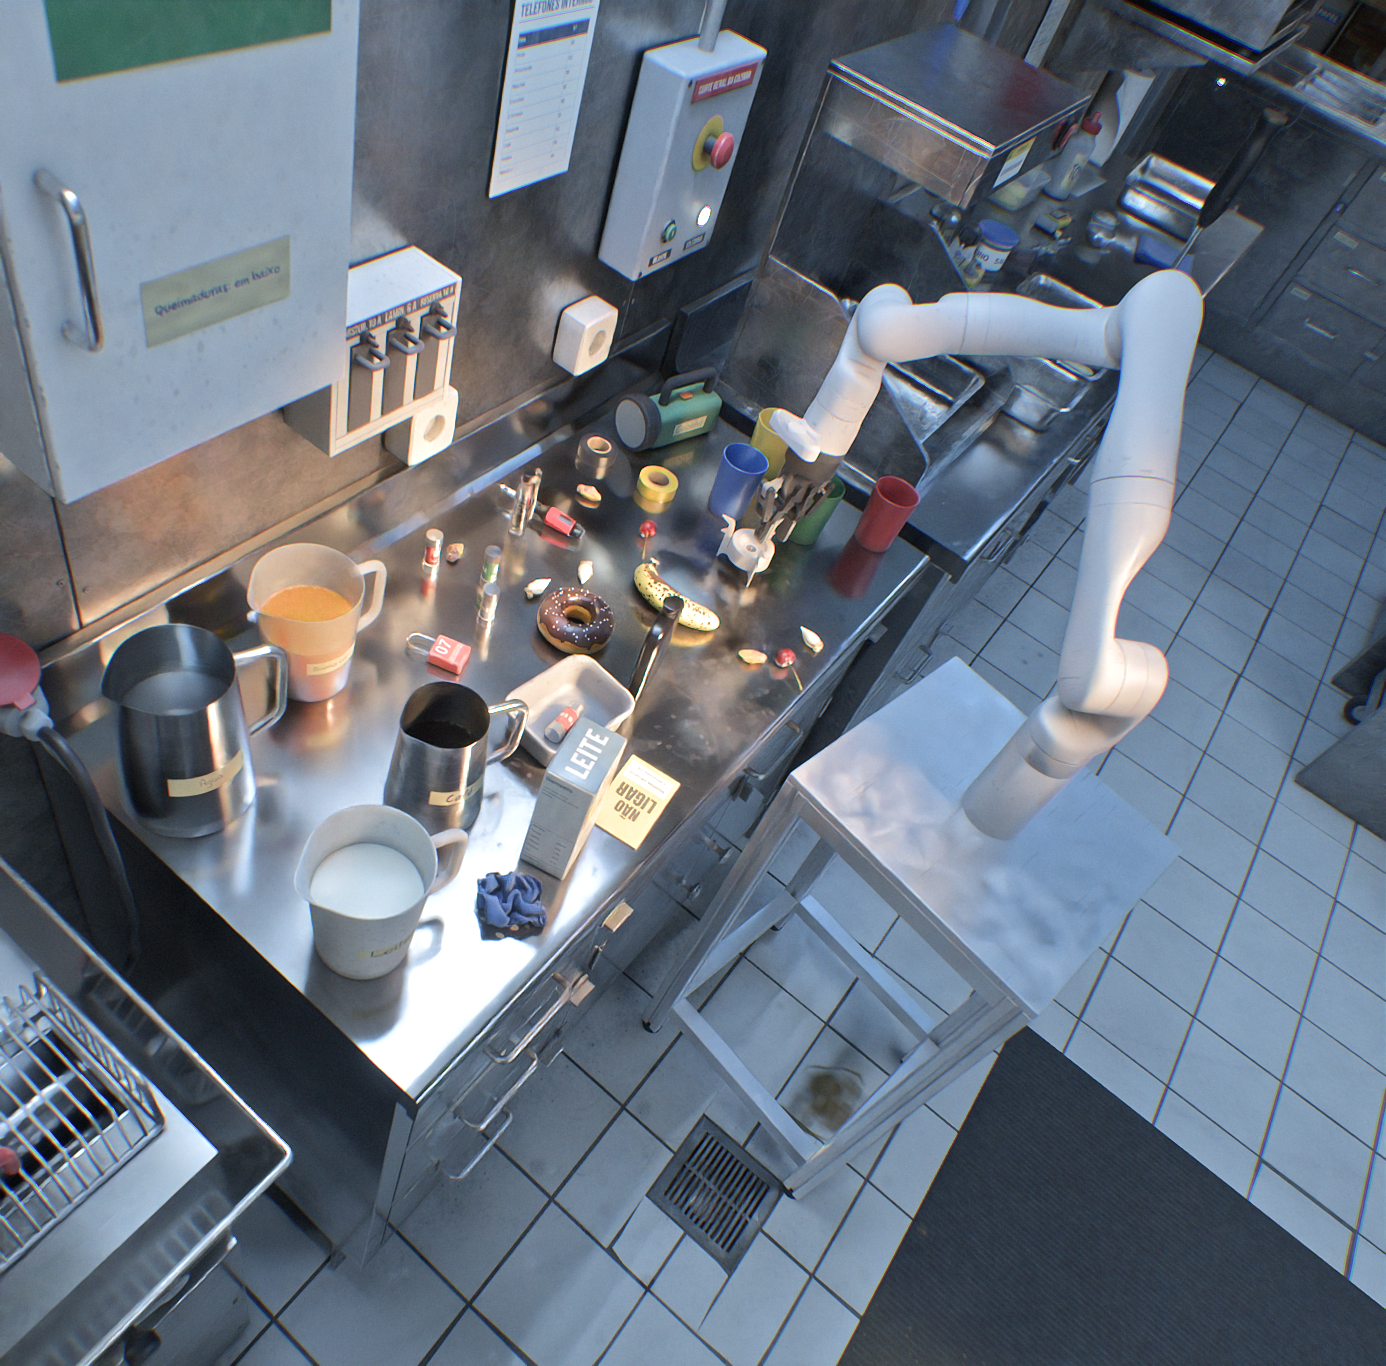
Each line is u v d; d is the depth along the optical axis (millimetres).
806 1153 1857
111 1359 1121
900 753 1519
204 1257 1196
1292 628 3428
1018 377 2088
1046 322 1276
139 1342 1008
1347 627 3503
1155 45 2441
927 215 2292
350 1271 1718
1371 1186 2231
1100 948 2458
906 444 1692
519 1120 1924
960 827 1458
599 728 1103
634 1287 1797
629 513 1592
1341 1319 2034
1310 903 2694
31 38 597
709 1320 1791
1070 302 2284
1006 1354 1859
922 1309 1875
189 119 704
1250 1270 2054
